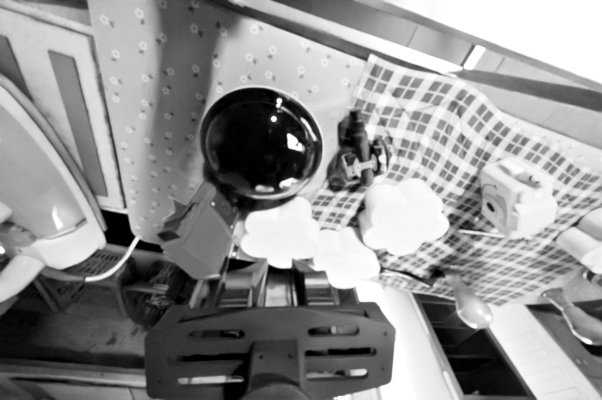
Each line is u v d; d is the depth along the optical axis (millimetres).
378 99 243
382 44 818
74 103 252
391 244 321
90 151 287
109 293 1558
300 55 219
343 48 944
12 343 1296
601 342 401
